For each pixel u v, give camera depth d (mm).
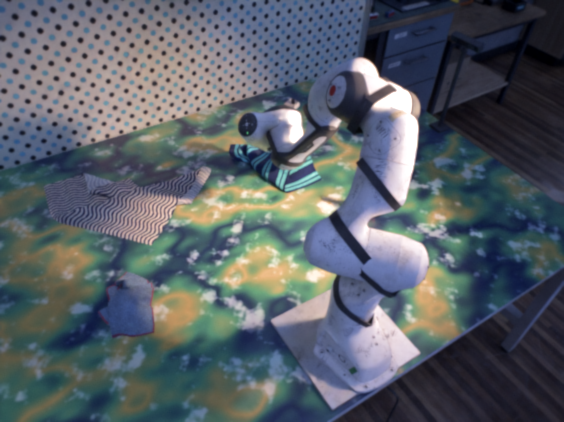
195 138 1794
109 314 1209
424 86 2790
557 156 3046
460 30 2717
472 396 1883
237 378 1122
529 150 3082
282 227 1479
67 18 1434
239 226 1475
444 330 1234
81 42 1501
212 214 1509
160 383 1106
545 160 3011
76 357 1145
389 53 2435
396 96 967
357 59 1041
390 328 1221
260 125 1299
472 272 1376
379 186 895
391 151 890
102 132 1745
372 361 1079
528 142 3146
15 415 1041
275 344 1189
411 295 1311
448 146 1814
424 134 1866
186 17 1639
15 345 1161
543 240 1477
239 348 1178
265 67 1963
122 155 1706
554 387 1921
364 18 2076
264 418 1057
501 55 4054
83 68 1557
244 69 1912
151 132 1812
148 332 1195
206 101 1910
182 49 1708
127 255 1377
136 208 1503
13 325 1200
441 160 1750
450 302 1298
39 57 1461
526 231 1503
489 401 1871
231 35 1780
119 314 1213
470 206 1577
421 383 1916
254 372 1134
